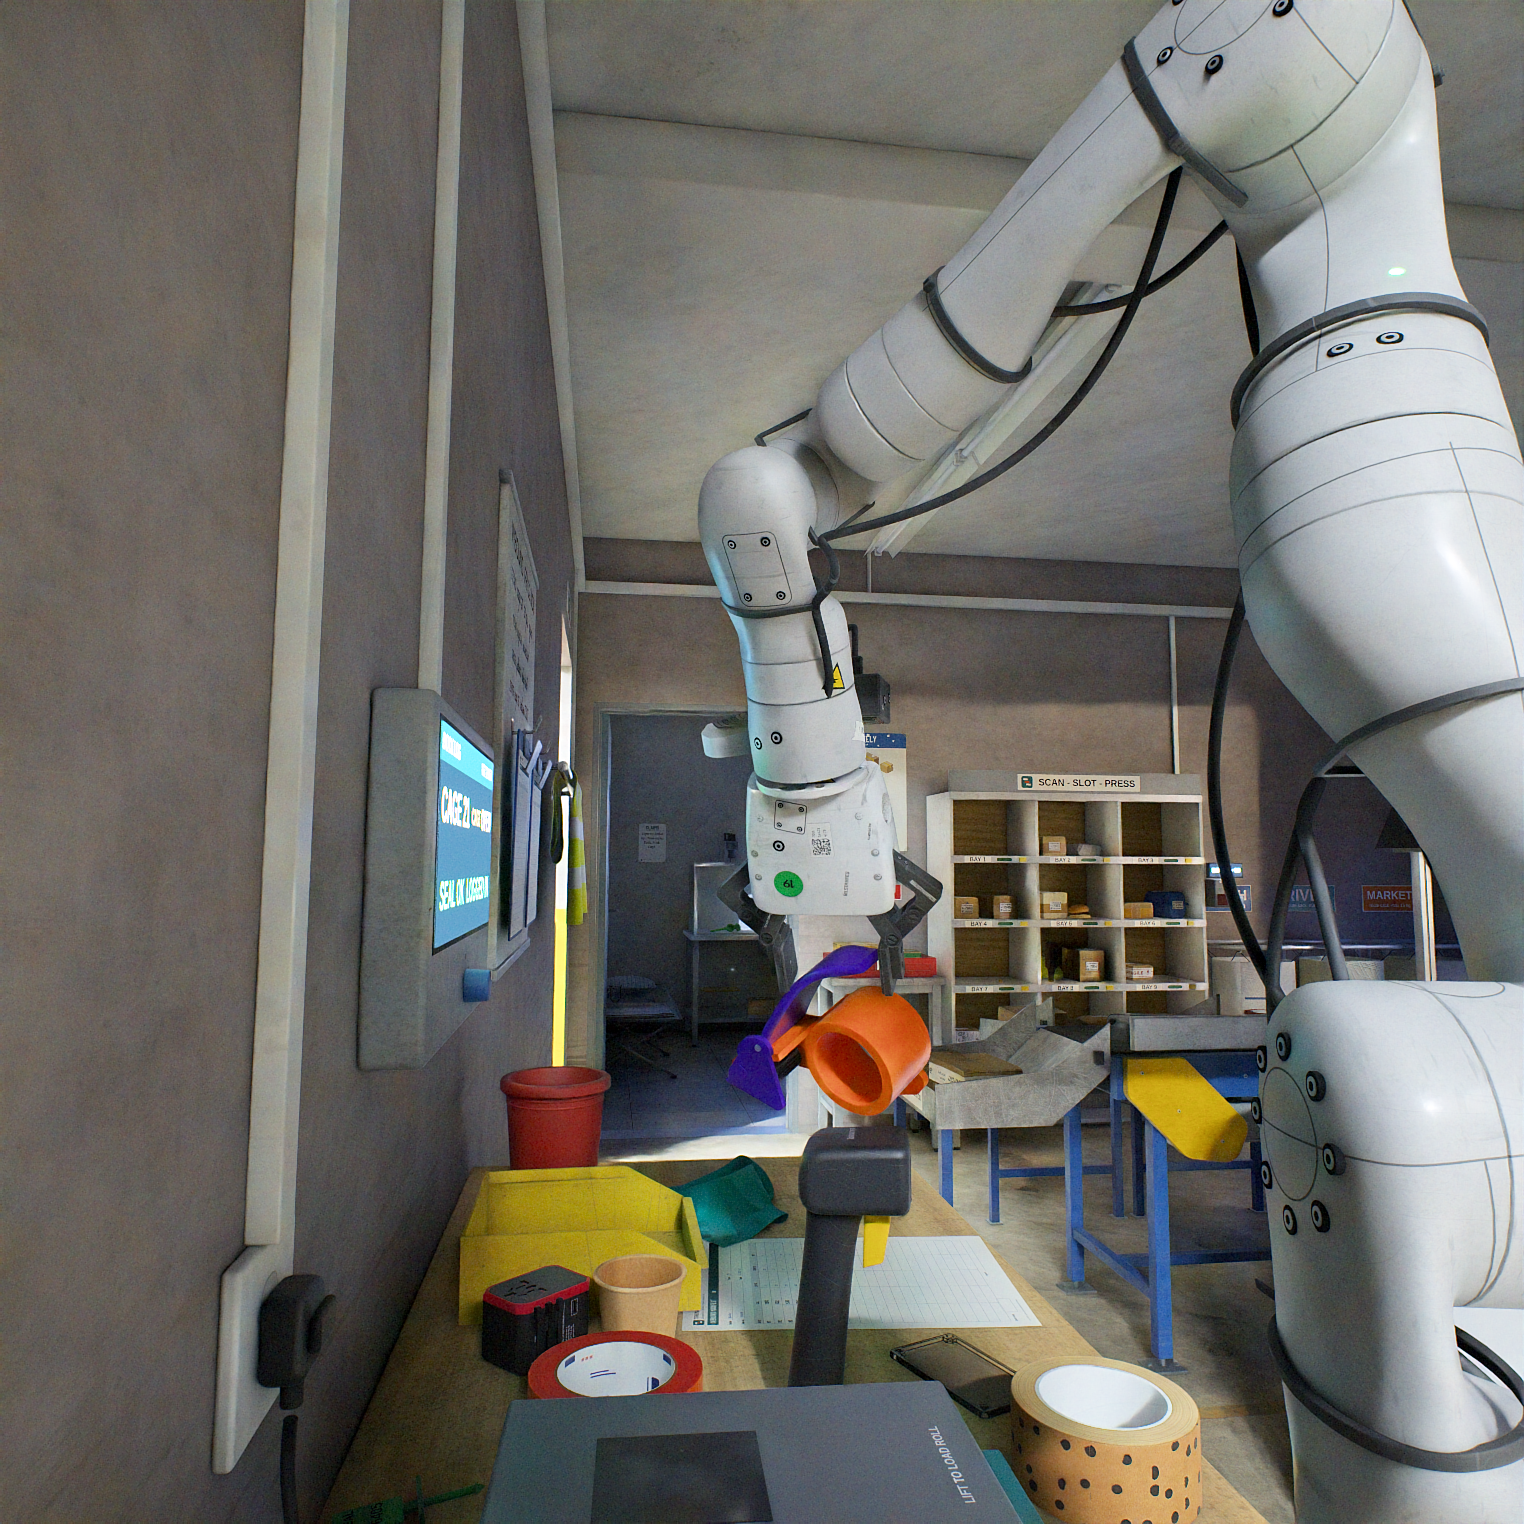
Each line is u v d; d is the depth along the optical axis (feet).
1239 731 18.384
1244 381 1.353
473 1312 2.850
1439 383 1.148
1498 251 8.363
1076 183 1.504
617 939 26.532
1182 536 16.873
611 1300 2.648
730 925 25.557
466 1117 4.228
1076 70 6.985
